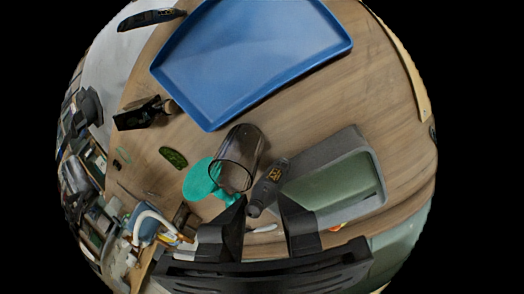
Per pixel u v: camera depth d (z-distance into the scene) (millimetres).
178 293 94
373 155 193
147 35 275
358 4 102
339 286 77
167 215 720
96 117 492
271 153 338
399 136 224
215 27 204
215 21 197
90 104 430
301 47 198
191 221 579
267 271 88
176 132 368
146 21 122
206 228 119
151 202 686
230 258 120
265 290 75
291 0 150
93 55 310
